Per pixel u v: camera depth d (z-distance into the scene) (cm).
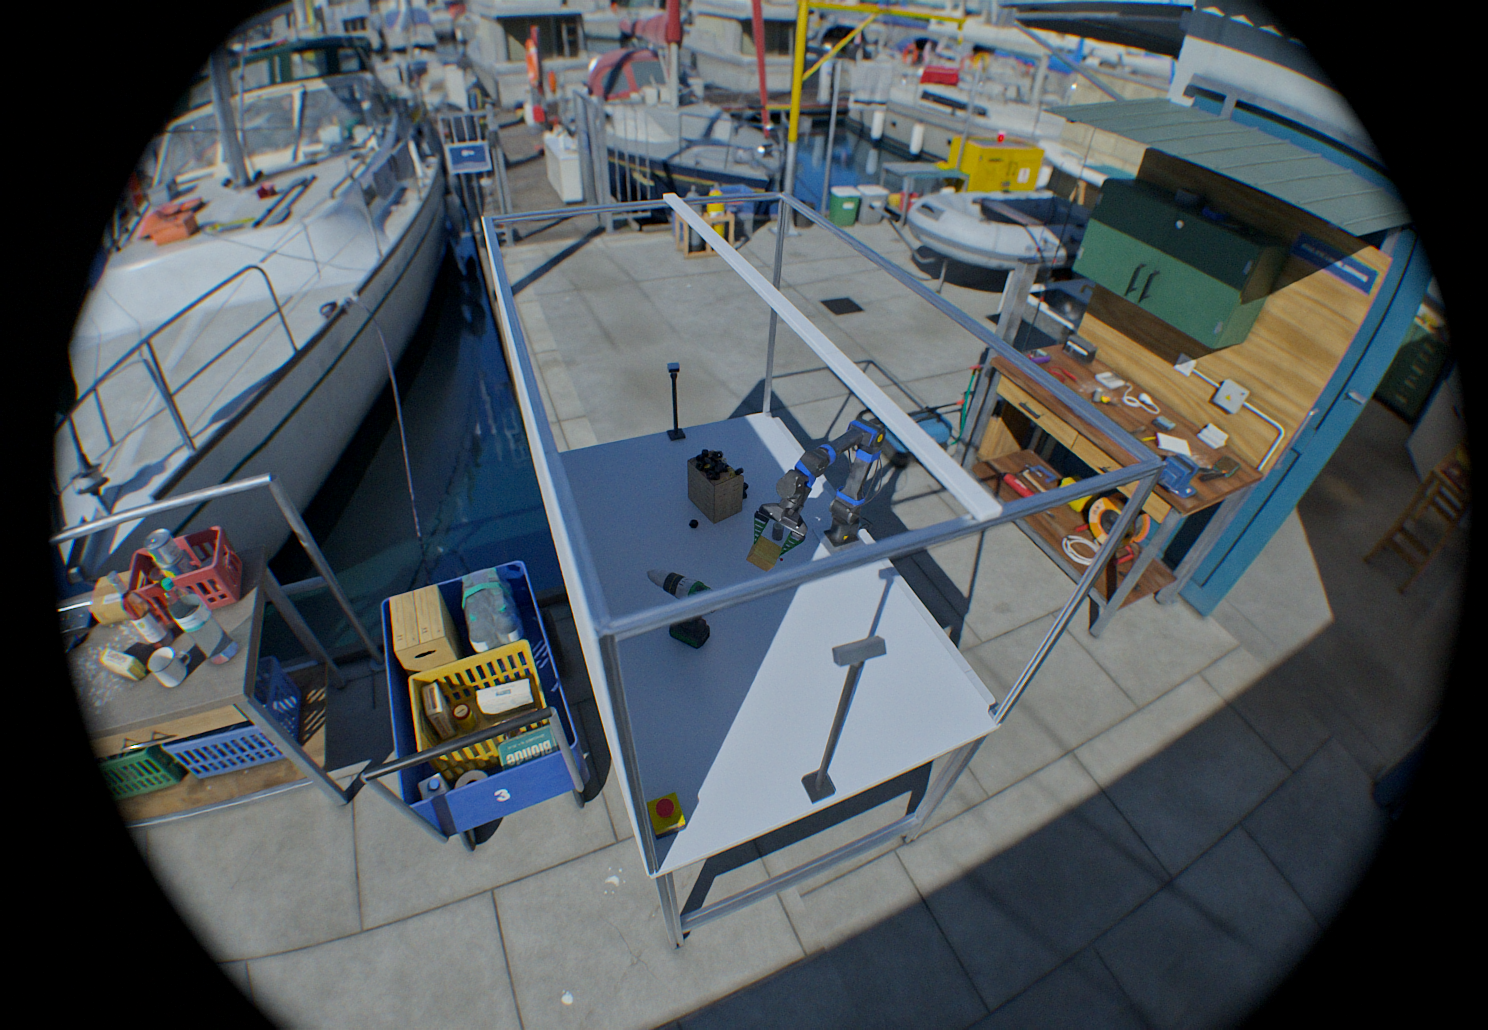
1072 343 309.9
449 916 188.0
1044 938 193.6
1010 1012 176.6
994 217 598.0
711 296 548.9
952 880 207.9
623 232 660.9
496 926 187.6
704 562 192.7
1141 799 231.4
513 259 591.0
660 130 900.6
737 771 144.4
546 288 543.4
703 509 207.8
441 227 656.8
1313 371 219.7
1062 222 620.0
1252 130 214.5
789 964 186.3
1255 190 220.6
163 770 180.8
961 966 187.1
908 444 96.6
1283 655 287.1
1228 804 229.3
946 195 570.3
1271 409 239.5
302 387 353.6
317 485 402.3
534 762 174.7
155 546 158.7
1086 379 296.4
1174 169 249.3
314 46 630.4
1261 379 240.4
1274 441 241.5
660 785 140.7
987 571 320.1
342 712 238.0
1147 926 195.5
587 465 224.3
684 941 189.6
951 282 610.8
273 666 203.5
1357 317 198.5
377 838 203.7
